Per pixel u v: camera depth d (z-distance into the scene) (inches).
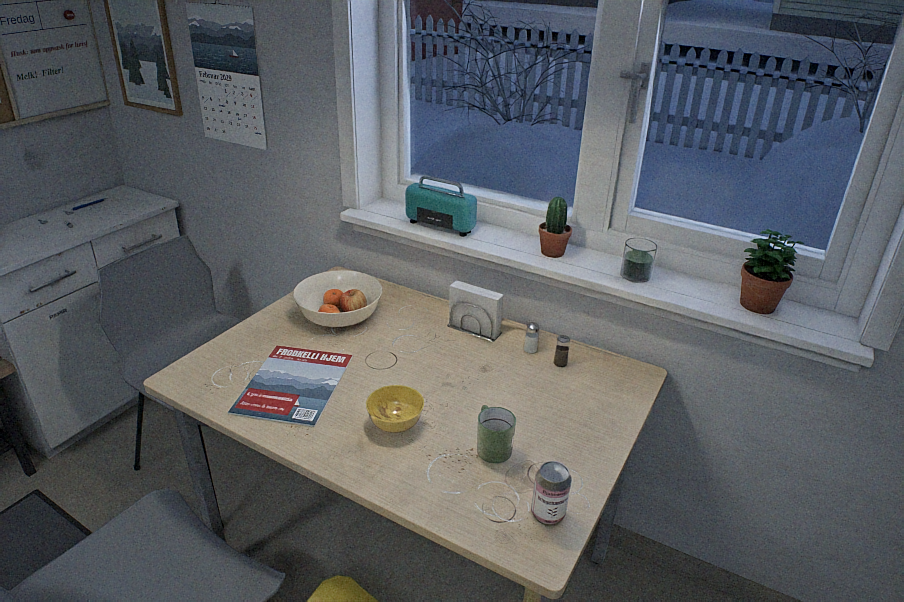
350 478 49.88
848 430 57.79
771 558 68.24
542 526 46.28
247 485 86.72
